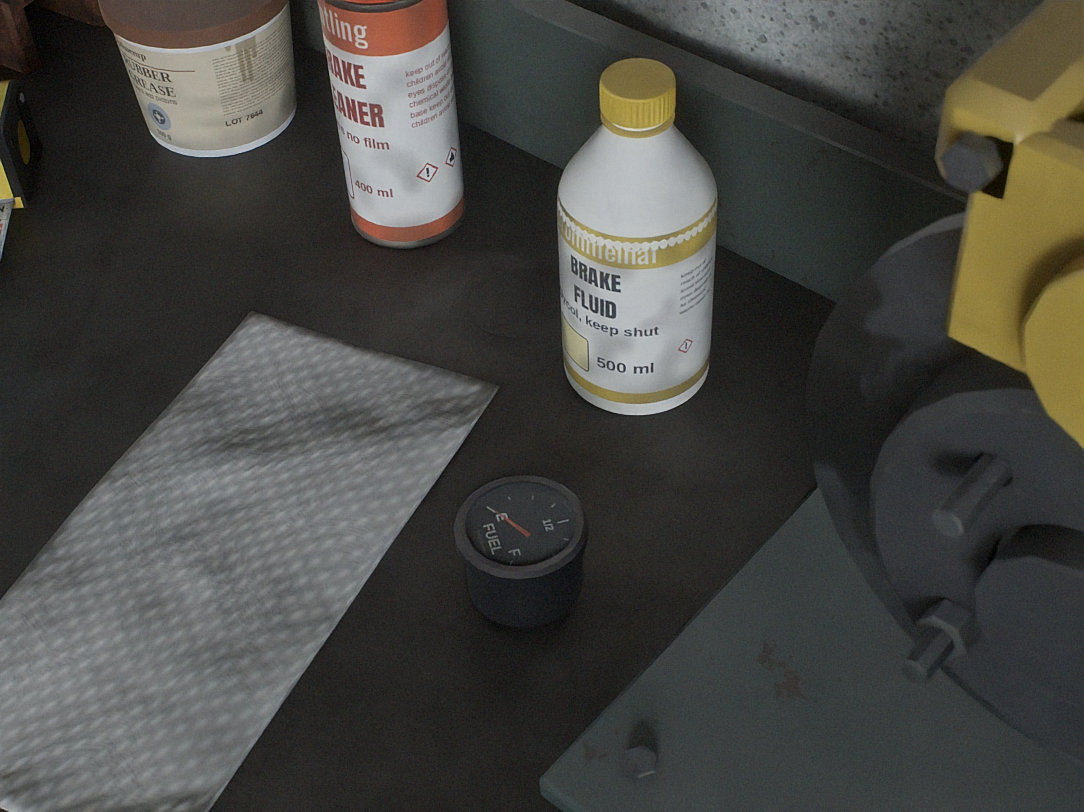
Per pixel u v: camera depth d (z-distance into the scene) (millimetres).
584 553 734
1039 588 480
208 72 906
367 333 843
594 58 858
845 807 625
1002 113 402
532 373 818
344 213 914
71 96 1008
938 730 648
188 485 770
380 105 820
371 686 688
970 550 514
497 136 956
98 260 894
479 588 688
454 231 899
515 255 883
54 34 1059
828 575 705
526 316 848
